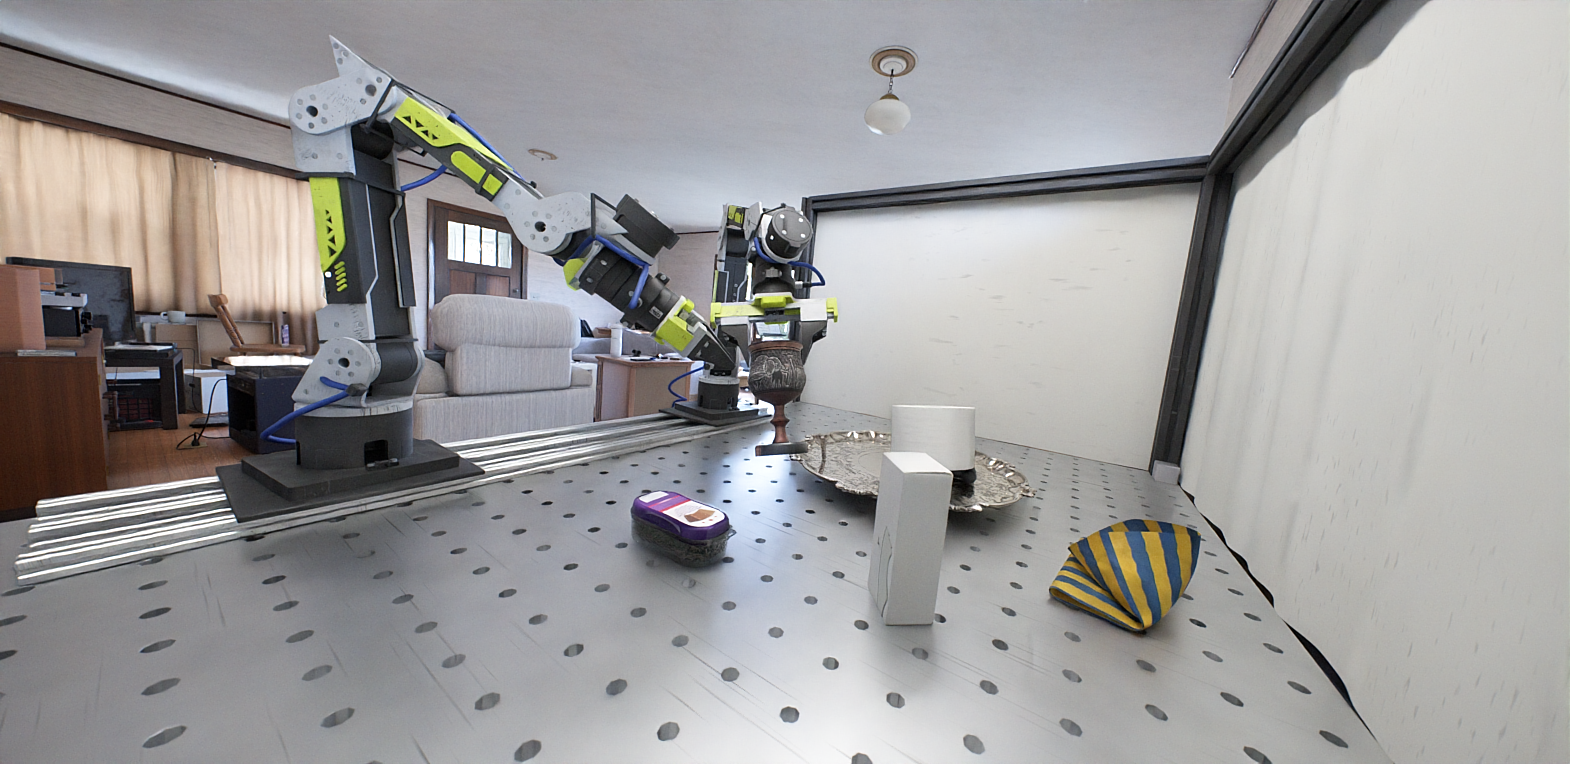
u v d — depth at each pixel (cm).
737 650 31.2
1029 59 209.7
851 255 129.4
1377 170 38.8
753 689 28.0
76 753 20.8
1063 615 38.9
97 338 204.1
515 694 26.0
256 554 37.0
